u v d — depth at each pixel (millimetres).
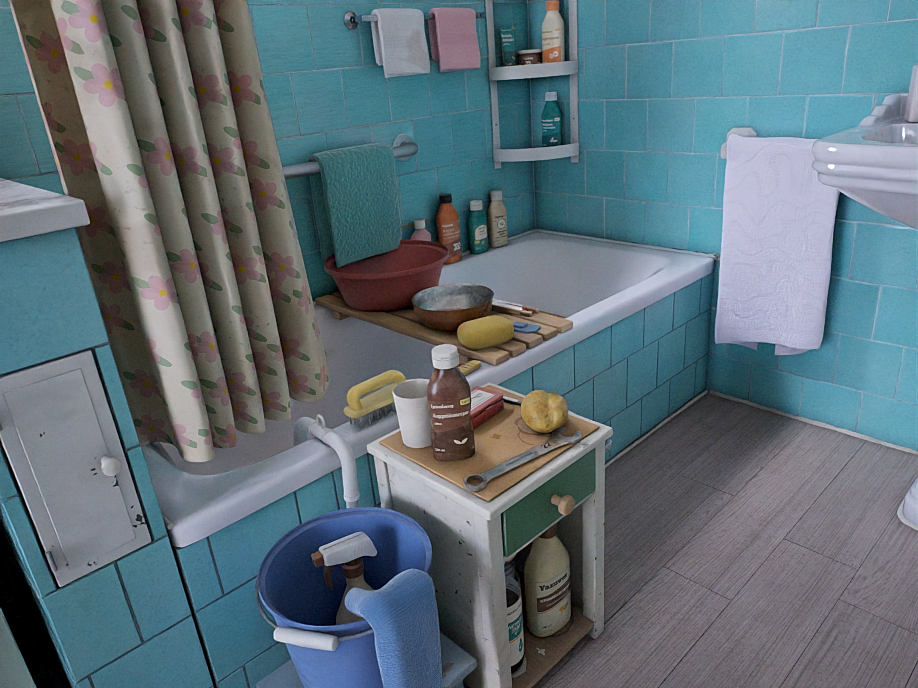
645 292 1757
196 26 849
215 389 963
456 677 1048
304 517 1147
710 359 2122
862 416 1840
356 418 1197
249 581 1100
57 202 783
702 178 1950
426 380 1123
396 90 1911
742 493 1670
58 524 868
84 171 896
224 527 1043
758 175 1743
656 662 1233
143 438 1035
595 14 2026
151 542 967
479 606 1063
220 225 913
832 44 1609
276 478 1083
